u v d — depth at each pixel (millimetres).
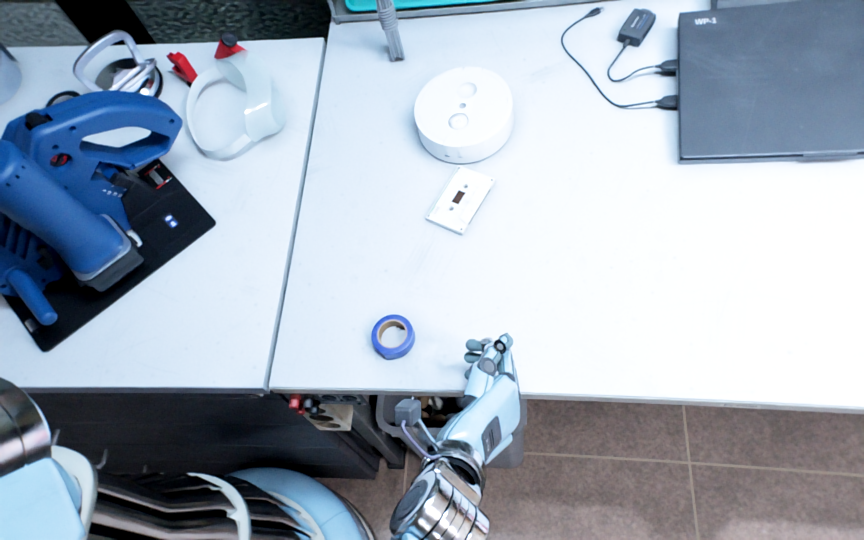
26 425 492
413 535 623
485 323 981
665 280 966
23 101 1305
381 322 986
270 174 1154
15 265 1050
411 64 1206
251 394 1060
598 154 1070
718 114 1032
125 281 1103
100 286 1057
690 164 1037
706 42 1077
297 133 1182
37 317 1014
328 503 1404
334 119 1182
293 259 1077
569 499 1556
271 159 1167
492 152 1091
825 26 1052
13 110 1299
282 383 992
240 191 1149
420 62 1205
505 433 786
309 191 1127
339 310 1027
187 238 1120
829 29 1049
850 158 997
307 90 1219
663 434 1584
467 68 1123
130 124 1018
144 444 1423
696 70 1063
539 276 998
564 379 929
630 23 1139
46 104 1267
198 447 1422
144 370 1036
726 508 1505
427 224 1066
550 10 1206
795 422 1556
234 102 1232
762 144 1005
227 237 1114
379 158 1133
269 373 1018
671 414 1600
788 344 906
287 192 1133
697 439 1569
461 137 1068
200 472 1661
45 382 1053
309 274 1061
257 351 1019
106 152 1049
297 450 1395
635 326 945
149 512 944
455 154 1079
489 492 1588
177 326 1059
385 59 1220
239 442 1363
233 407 1140
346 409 1175
